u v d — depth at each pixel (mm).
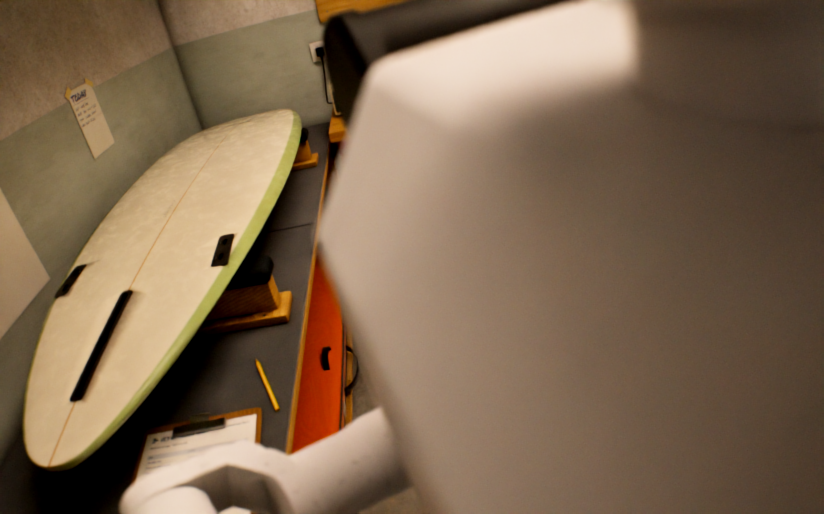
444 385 86
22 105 1131
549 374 67
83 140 1382
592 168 73
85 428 683
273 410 869
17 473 839
